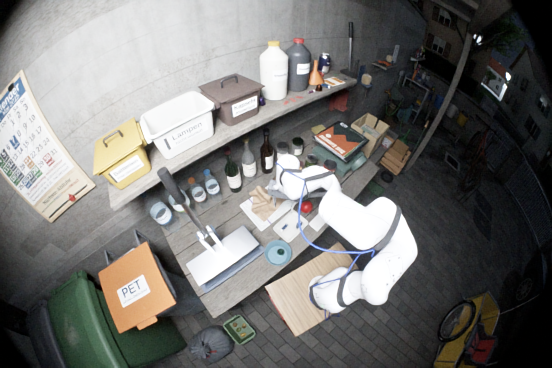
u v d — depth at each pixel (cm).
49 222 41.1
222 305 65.3
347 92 125.2
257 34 63.1
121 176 43.2
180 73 55.5
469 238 136.3
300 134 132.9
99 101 40.8
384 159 192.4
